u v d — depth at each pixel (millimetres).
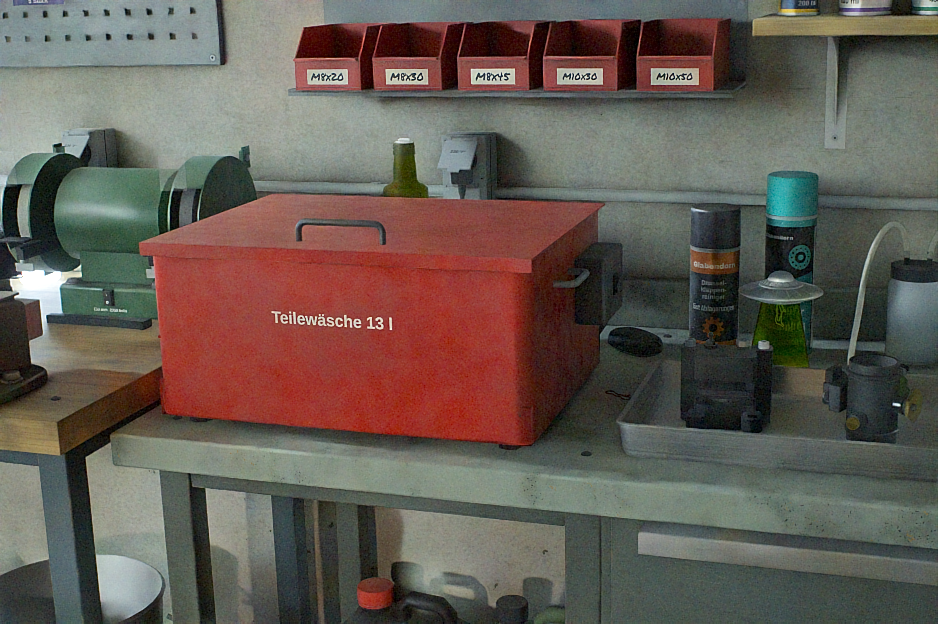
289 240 1508
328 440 1516
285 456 1489
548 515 1465
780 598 1379
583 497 1387
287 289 1484
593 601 1467
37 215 1933
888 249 1832
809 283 1752
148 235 1885
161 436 1543
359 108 2028
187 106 2119
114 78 2149
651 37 1796
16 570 2064
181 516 1614
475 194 1942
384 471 1454
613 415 1573
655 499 1362
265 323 1503
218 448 1514
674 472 1391
